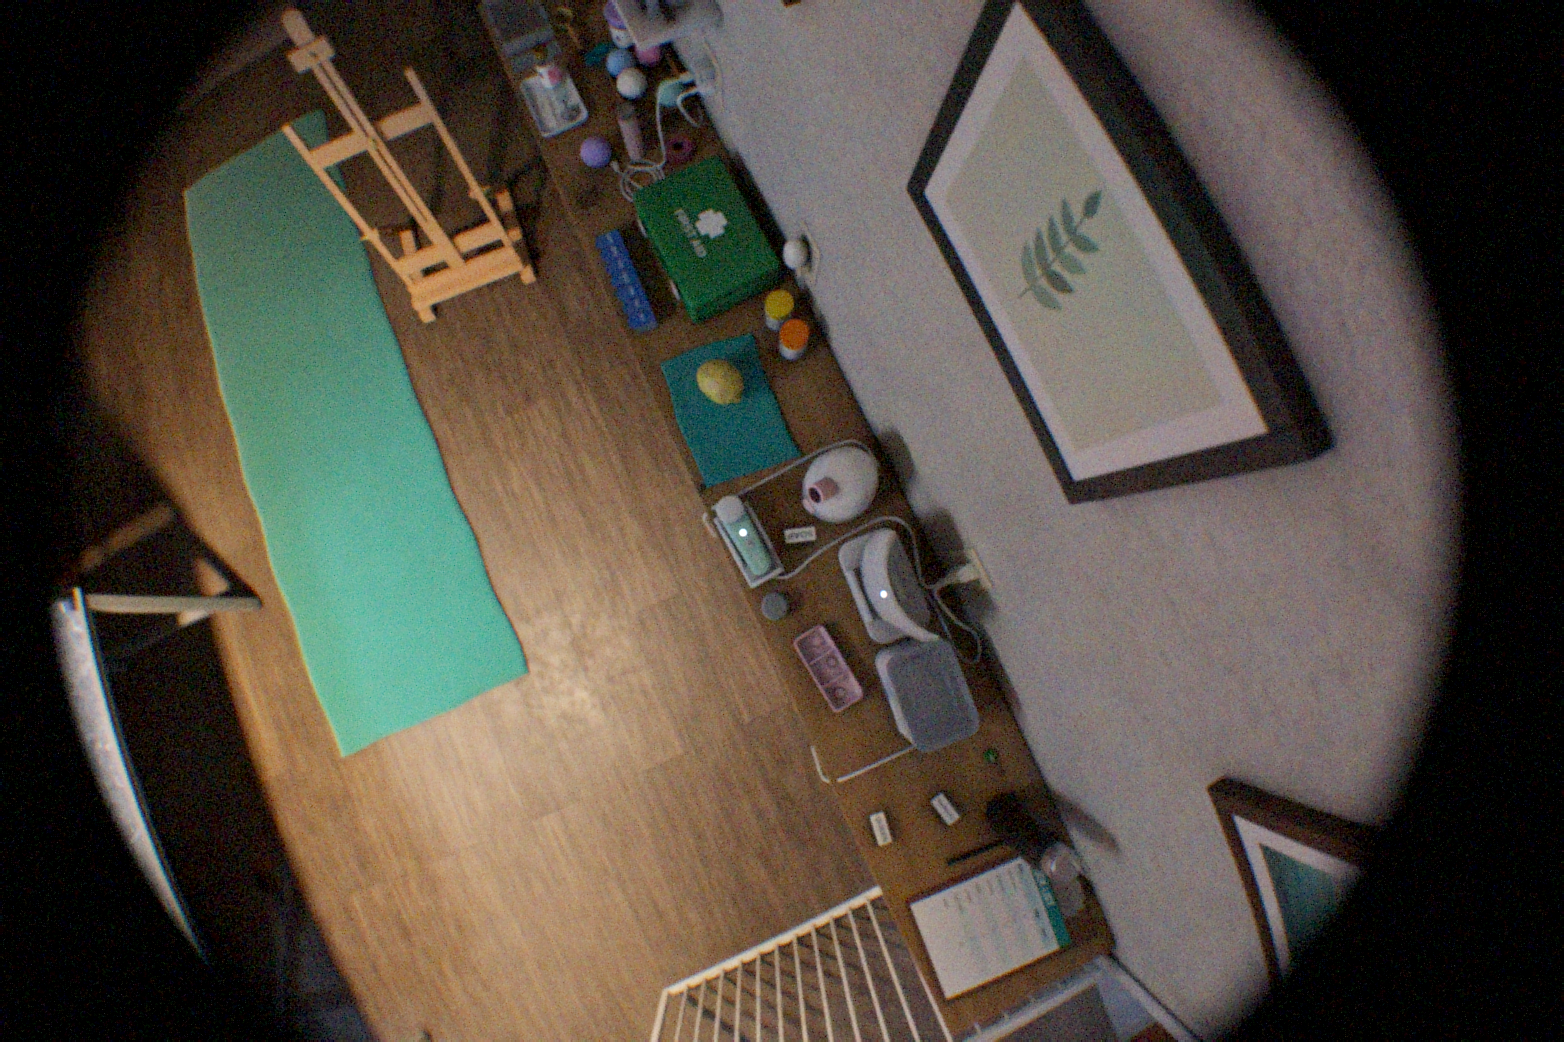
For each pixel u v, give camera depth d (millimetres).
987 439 747
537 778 1863
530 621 1928
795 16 696
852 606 1141
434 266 2095
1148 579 549
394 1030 1743
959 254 583
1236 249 323
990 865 1073
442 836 1837
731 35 924
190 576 1950
